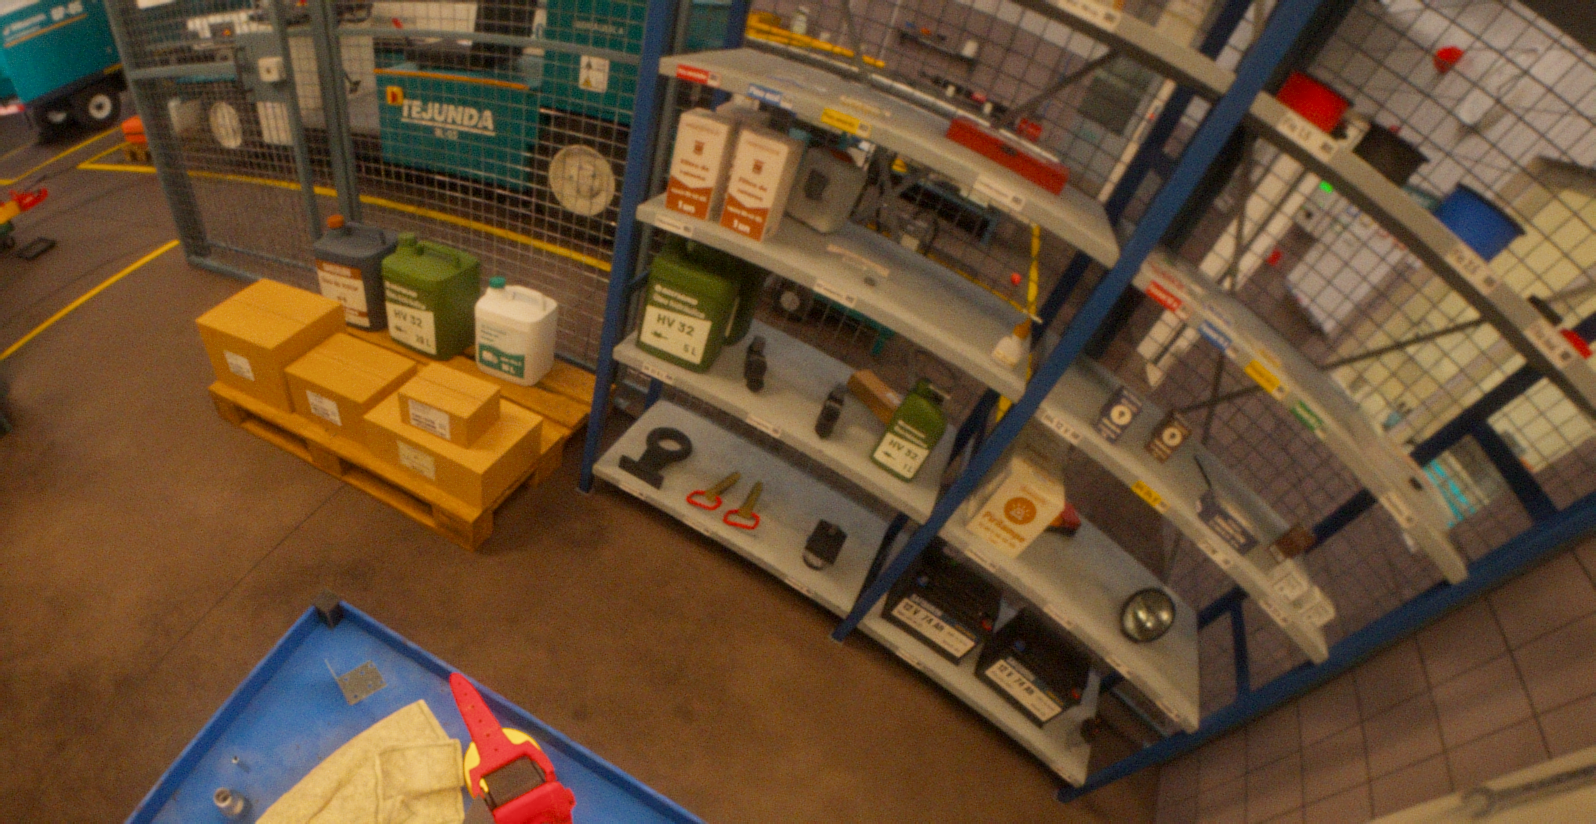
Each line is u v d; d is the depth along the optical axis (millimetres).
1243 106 295
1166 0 2553
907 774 1546
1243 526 709
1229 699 1322
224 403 1959
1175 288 554
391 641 724
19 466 2015
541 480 1903
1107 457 825
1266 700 824
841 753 1569
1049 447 1082
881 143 691
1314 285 1118
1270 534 790
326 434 1821
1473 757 460
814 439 1292
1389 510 443
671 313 1260
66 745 1547
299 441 1977
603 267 2541
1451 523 1168
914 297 970
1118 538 1988
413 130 2499
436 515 1752
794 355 1435
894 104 795
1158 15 2741
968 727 1606
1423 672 618
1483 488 1193
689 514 1720
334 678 692
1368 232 811
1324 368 569
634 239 1142
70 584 1769
